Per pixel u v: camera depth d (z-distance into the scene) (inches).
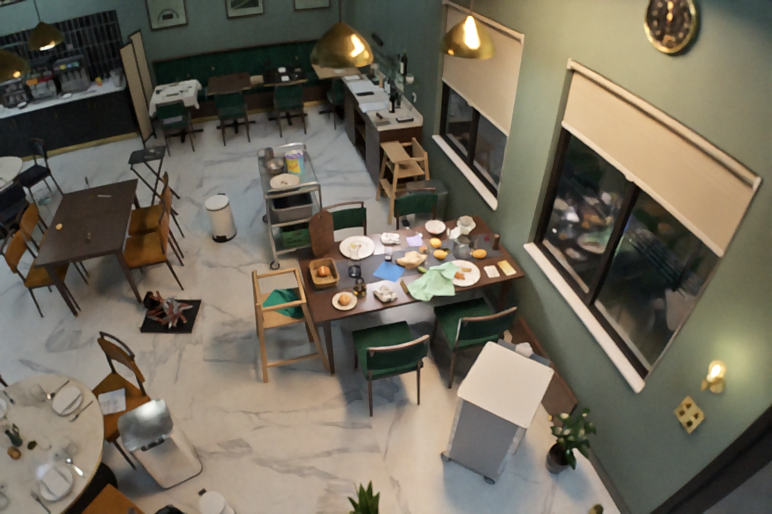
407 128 197.66
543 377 100.84
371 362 112.69
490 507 109.48
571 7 92.43
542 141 116.41
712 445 74.80
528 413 93.76
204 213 206.43
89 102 244.63
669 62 71.40
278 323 128.84
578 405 120.92
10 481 78.58
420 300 126.78
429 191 180.34
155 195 196.20
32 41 120.30
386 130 195.21
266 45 282.59
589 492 111.14
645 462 95.10
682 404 82.13
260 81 281.74
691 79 67.78
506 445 99.53
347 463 119.10
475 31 94.73
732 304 68.29
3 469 80.37
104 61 254.59
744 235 64.00
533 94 115.43
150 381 136.17
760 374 63.42
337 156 247.94
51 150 252.87
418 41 182.88
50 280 144.31
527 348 107.70
